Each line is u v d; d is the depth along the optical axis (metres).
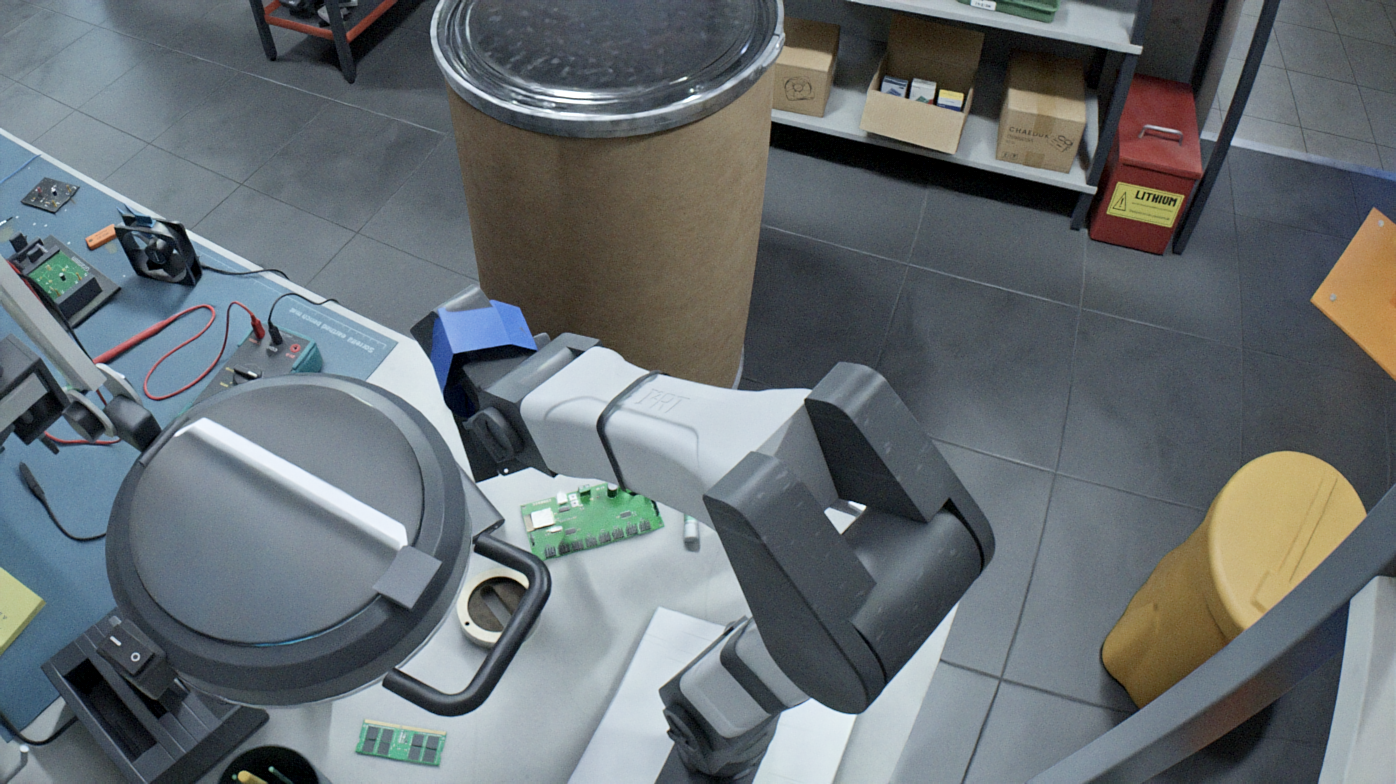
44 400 0.633
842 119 1.996
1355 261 1.058
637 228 1.248
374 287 2.171
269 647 0.287
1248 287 1.216
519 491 0.732
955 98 1.791
